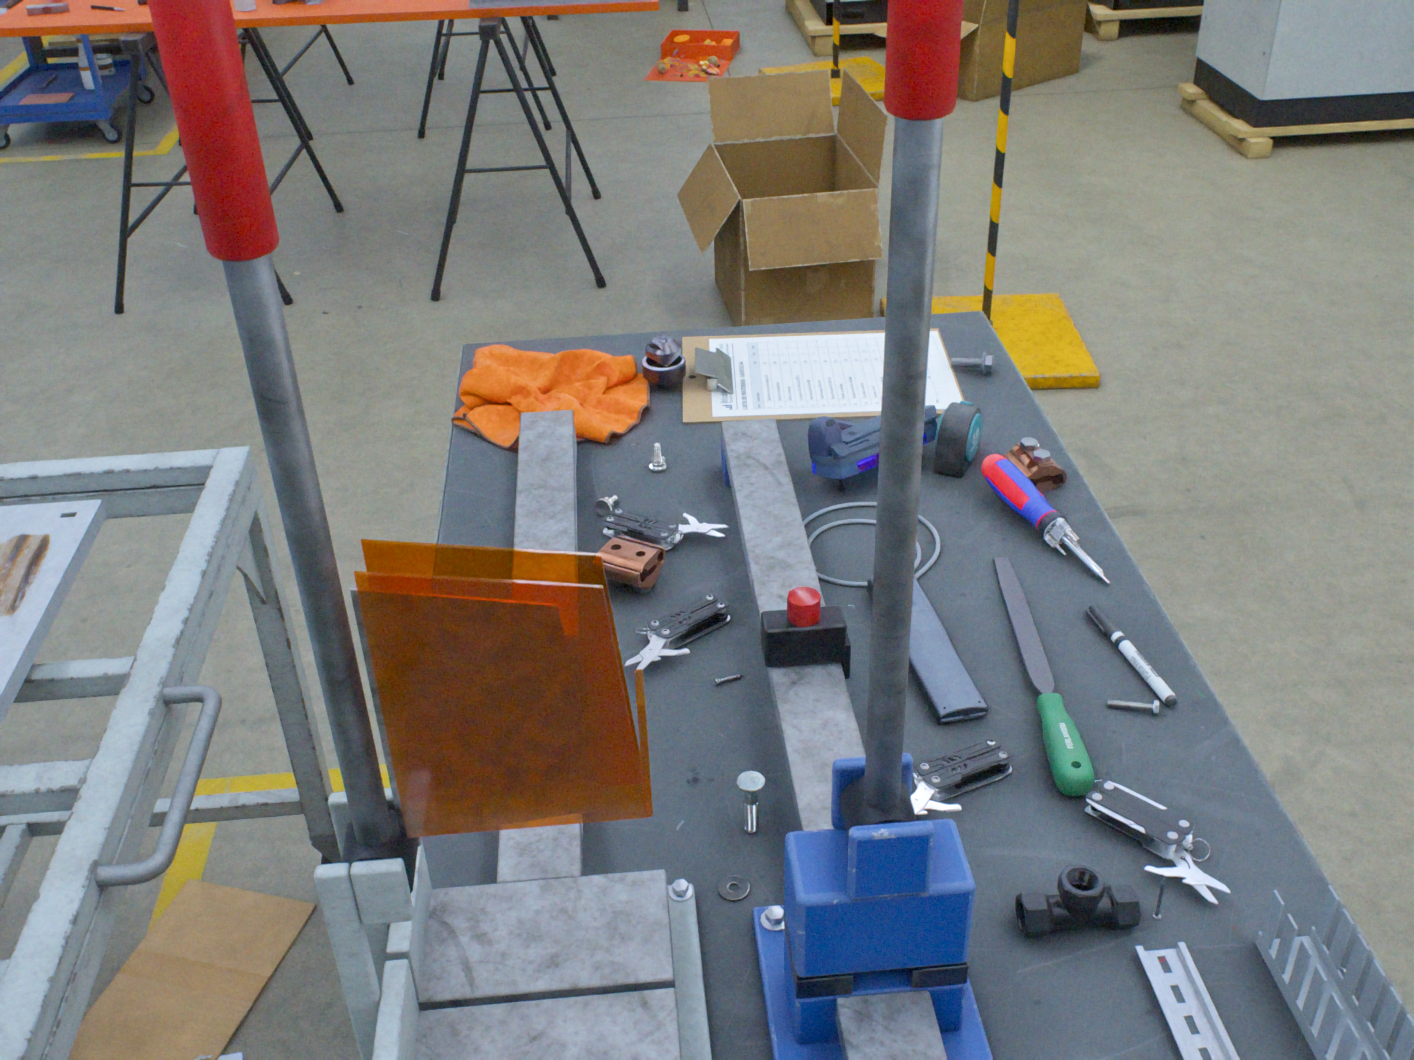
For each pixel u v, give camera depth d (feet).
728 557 4.619
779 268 11.967
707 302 13.161
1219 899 3.350
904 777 2.831
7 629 4.705
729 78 12.814
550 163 12.805
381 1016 2.745
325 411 11.558
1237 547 9.531
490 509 4.910
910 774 2.830
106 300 13.601
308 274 14.003
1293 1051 2.997
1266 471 10.342
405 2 12.328
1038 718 3.910
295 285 13.780
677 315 12.937
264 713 8.370
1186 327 12.411
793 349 5.875
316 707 8.403
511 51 20.966
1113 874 3.425
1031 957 3.223
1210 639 8.701
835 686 3.746
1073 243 14.103
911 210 2.052
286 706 6.474
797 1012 2.933
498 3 12.059
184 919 7.034
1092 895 3.180
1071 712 3.927
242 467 5.721
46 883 3.846
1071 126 17.222
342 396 11.773
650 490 4.986
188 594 4.975
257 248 1.989
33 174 16.821
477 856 3.535
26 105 17.309
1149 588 4.420
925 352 2.192
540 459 4.866
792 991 2.974
